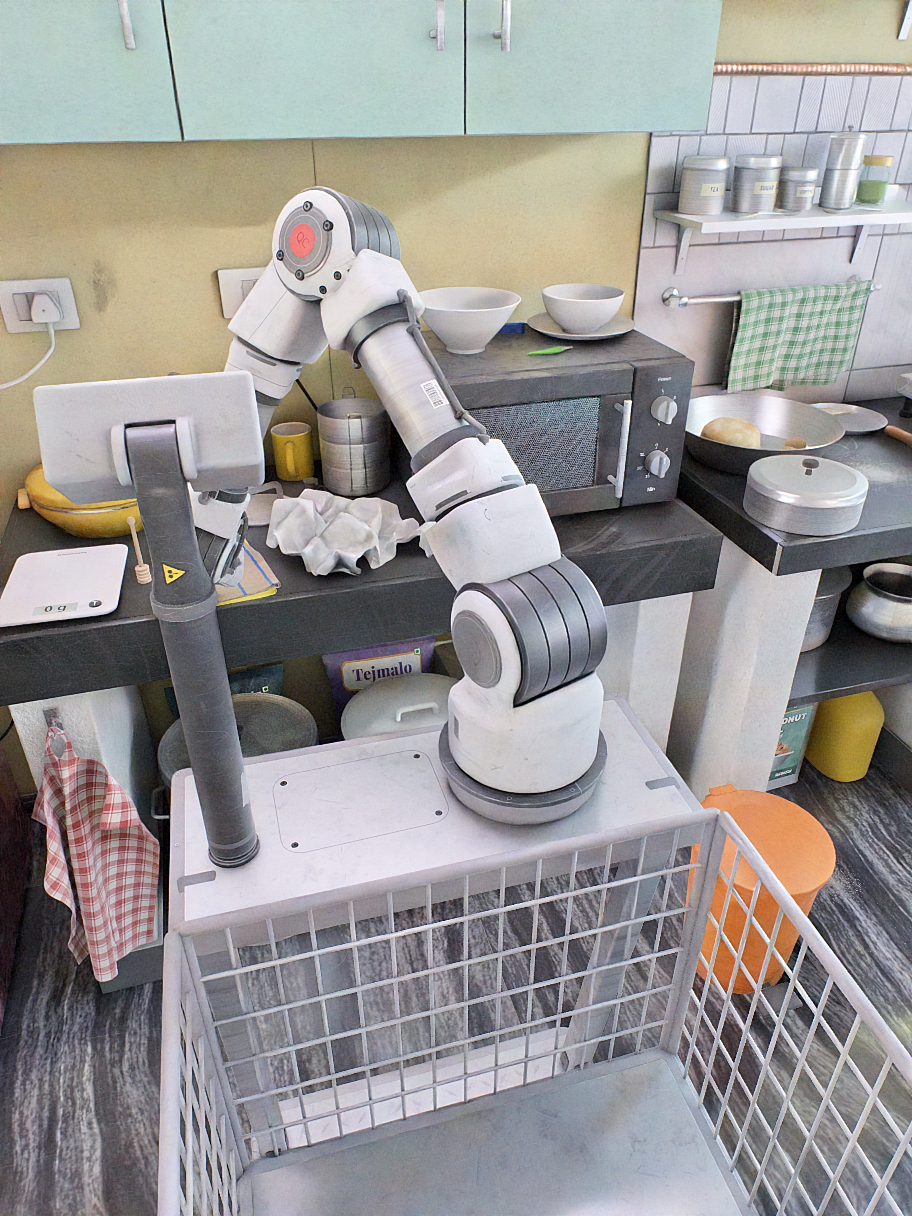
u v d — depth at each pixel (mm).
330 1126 1277
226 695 711
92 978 1660
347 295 810
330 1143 912
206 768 732
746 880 1460
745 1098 1460
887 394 2102
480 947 1717
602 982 1121
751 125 1676
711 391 1953
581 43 1233
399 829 834
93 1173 1362
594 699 820
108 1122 1429
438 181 1569
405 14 1154
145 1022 1582
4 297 1456
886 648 1880
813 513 1443
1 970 1577
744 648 1618
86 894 1426
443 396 807
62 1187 1345
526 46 1215
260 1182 879
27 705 1291
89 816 1403
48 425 586
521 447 1416
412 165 1543
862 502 1471
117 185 1429
